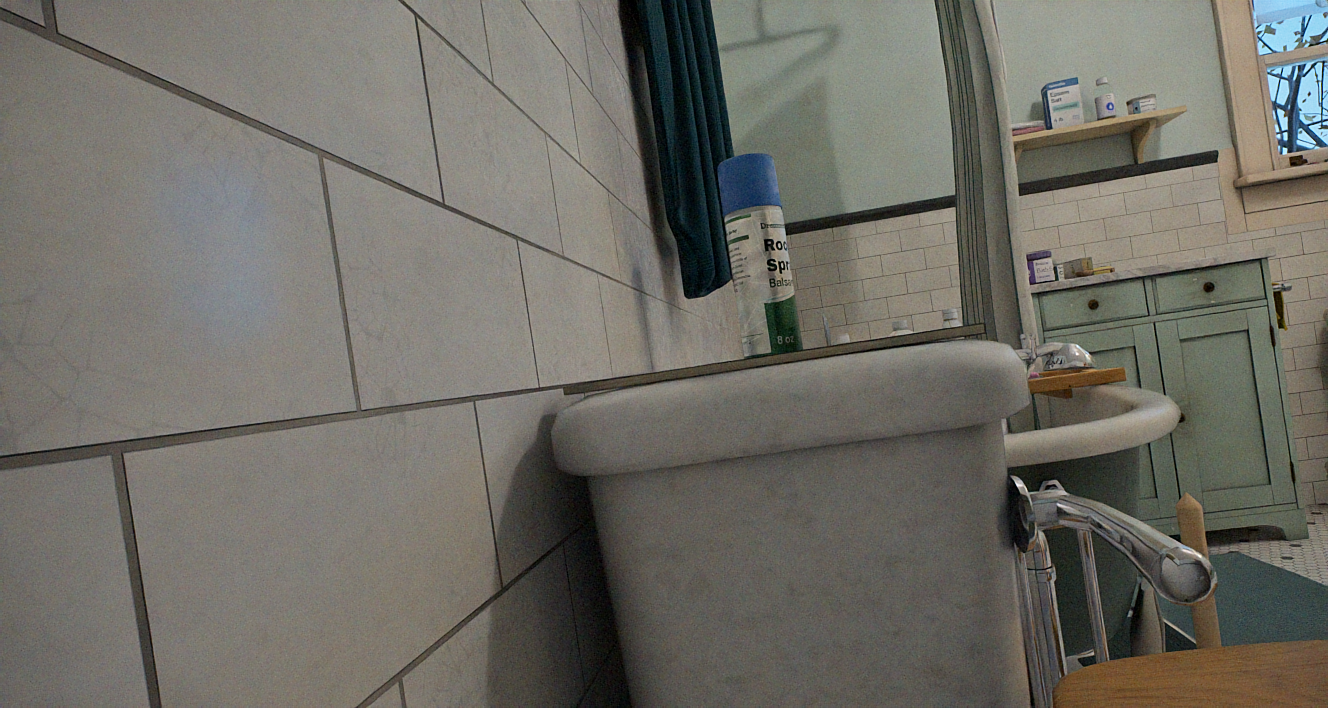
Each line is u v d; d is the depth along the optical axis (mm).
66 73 134
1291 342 2439
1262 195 2435
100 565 127
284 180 191
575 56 543
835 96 2608
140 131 148
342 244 212
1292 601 1716
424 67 284
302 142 201
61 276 127
